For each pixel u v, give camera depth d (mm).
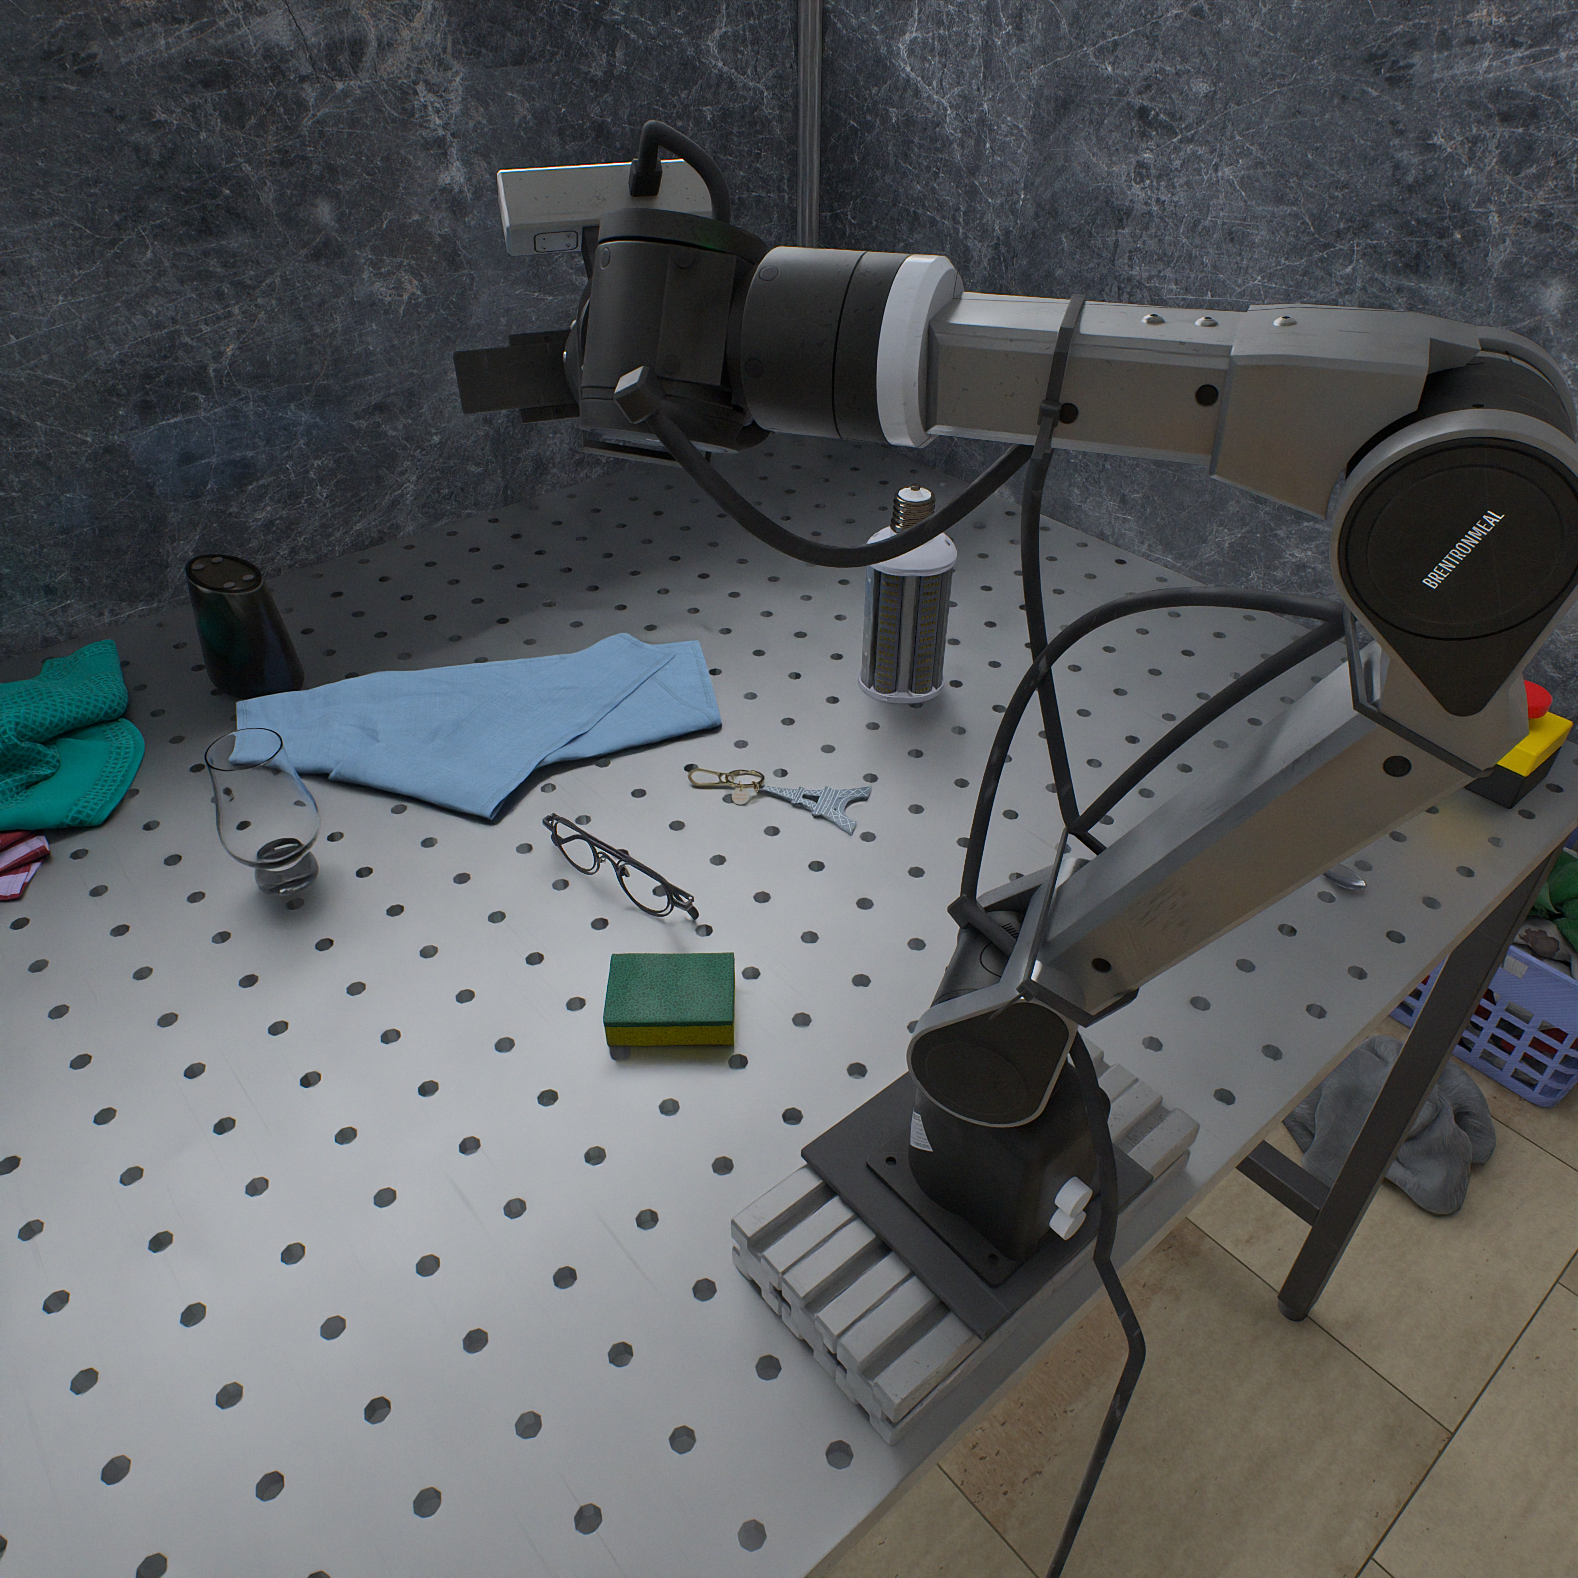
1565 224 836
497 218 1174
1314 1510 1296
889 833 878
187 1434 536
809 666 1065
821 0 1272
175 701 1017
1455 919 806
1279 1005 744
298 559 1207
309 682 1042
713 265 368
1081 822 509
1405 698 345
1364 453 319
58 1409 545
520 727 978
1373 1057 1690
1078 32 1062
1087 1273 600
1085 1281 597
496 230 1179
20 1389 552
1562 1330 1458
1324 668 1064
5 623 1056
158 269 1003
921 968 769
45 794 892
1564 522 285
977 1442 1353
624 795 914
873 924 801
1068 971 462
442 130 1100
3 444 990
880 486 1383
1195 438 331
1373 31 881
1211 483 1140
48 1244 611
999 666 1073
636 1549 500
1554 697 970
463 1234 617
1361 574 311
